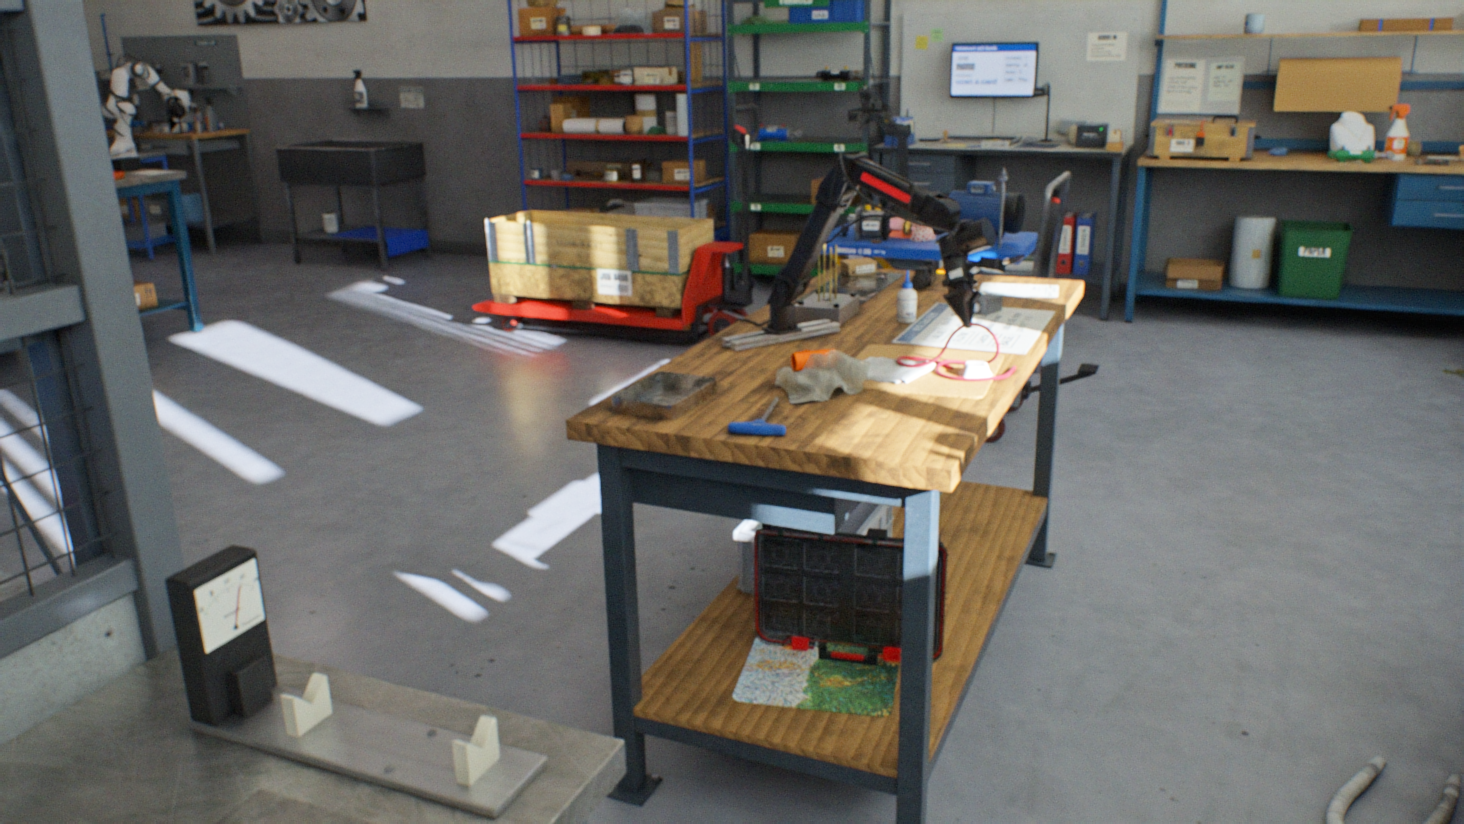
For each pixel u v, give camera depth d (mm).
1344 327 6137
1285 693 2812
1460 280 6134
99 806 1085
